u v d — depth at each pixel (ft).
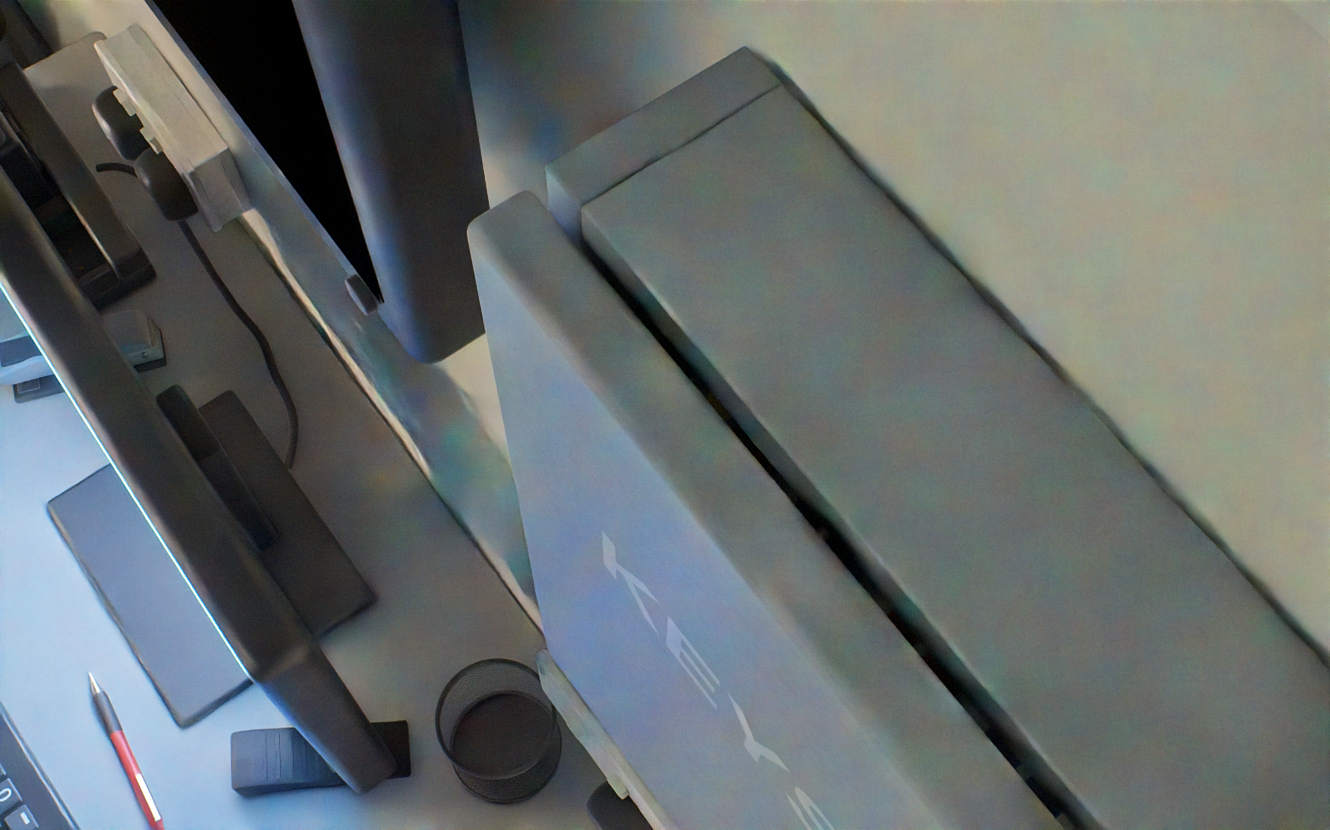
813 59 0.946
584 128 1.379
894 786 0.827
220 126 3.481
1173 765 0.799
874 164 0.957
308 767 3.504
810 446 0.874
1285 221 0.665
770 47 0.985
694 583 0.955
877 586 0.871
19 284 2.656
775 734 1.007
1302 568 0.806
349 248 1.436
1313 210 0.646
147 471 2.511
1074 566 0.846
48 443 3.910
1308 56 0.598
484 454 2.928
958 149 0.862
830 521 0.876
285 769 3.488
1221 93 0.653
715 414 0.886
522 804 3.547
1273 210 0.668
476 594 3.762
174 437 2.560
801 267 0.924
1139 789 0.794
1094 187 0.772
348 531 3.825
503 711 3.630
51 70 4.413
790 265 0.924
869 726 0.811
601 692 1.617
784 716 0.955
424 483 3.884
